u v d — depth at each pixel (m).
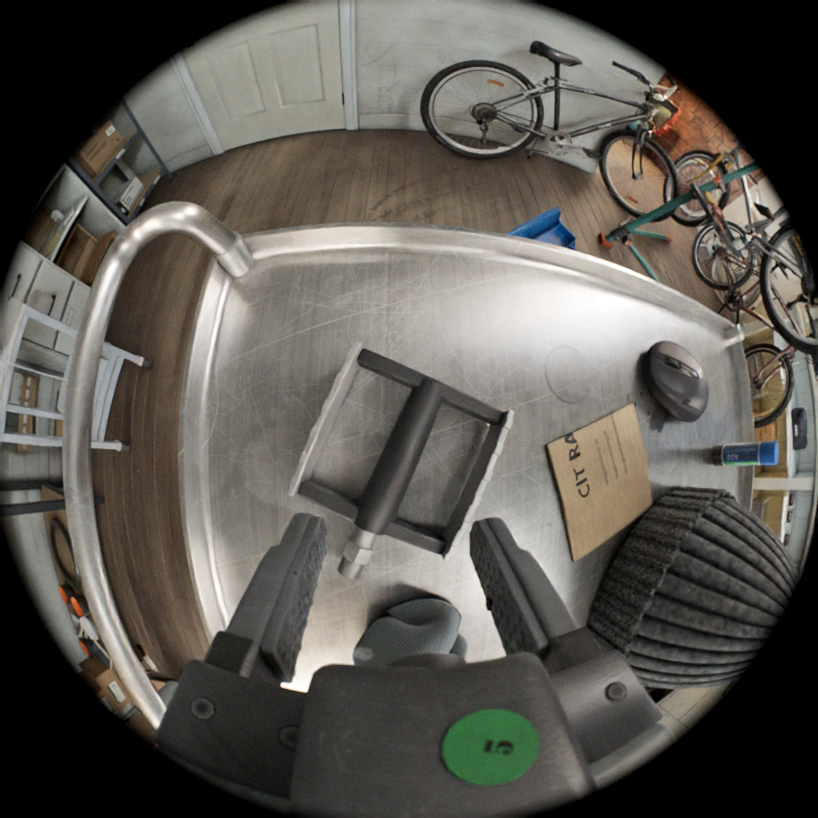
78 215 0.494
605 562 0.176
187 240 0.994
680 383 0.170
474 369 0.186
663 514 0.163
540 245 0.181
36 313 0.253
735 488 0.203
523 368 0.189
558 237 0.962
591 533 0.174
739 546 0.084
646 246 1.248
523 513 0.176
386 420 0.177
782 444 0.851
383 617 0.151
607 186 1.244
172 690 0.520
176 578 0.801
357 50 0.582
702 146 0.822
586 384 0.193
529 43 0.446
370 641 0.134
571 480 0.177
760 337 1.040
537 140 1.014
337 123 1.112
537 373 0.190
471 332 0.189
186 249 0.987
